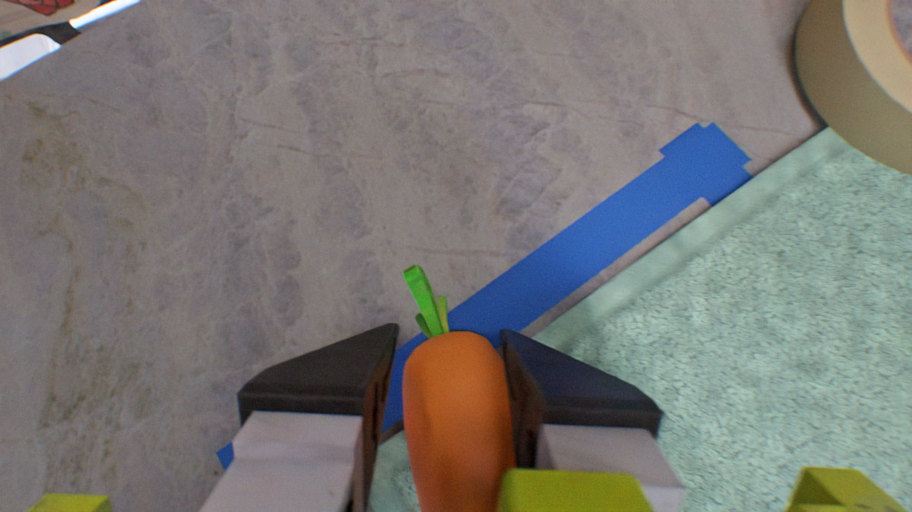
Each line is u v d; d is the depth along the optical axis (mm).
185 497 151
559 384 89
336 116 186
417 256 168
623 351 150
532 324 159
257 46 198
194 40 201
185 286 171
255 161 183
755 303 152
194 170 184
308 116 187
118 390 162
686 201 167
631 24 189
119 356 165
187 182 182
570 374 96
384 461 146
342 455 71
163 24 205
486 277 164
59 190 185
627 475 62
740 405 144
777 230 158
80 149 190
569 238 166
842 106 159
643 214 167
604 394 85
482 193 173
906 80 144
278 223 175
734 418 143
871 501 66
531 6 195
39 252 178
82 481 154
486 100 184
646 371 148
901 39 180
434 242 169
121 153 188
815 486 70
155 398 160
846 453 138
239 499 64
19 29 207
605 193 170
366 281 167
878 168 162
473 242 168
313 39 198
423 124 183
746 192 162
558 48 188
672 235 164
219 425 156
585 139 177
